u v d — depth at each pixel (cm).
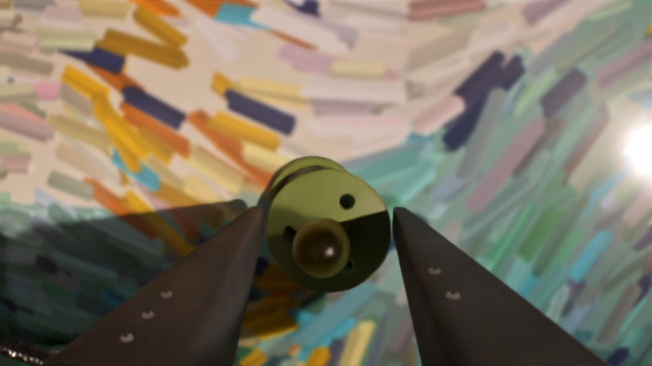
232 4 17.0
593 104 16.1
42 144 18.6
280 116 17.4
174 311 9.7
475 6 16.1
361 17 16.6
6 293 19.8
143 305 9.9
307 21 16.8
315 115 17.3
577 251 16.9
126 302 10.1
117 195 18.5
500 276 17.3
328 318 18.2
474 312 9.7
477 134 16.7
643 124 16.0
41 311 19.7
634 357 17.1
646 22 15.4
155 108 17.9
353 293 18.0
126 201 18.5
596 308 17.1
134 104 17.9
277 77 17.2
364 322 18.1
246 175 17.8
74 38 17.9
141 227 18.6
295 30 16.9
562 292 17.1
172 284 10.9
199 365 8.3
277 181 17.4
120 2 17.5
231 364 10.8
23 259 19.5
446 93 16.7
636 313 16.9
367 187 16.4
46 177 18.8
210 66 17.4
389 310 17.9
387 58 16.7
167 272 11.5
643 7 15.4
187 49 17.4
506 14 16.1
